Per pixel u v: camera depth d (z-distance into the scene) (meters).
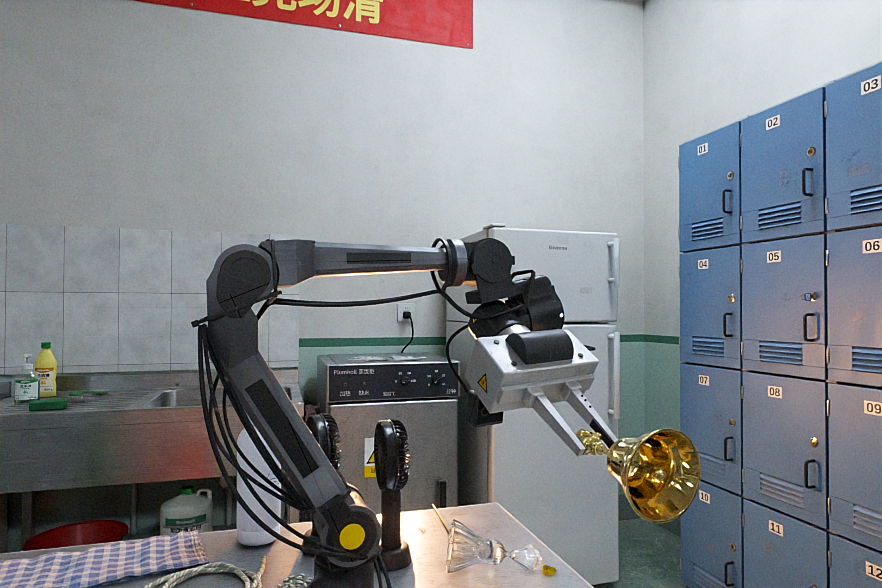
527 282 0.663
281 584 0.783
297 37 2.525
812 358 1.607
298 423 0.561
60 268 2.241
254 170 2.464
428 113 2.695
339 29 2.575
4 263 2.187
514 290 0.657
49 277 2.229
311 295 2.526
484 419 0.681
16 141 2.211
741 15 2.400
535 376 0.566
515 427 2.095
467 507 1.090
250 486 0.483
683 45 2.743
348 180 2.581
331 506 0.554
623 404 2.979
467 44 2.751
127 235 2.311
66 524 2.240
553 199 2.879
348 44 2.590
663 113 2.883
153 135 2.351
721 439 1.935
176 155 2.375
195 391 2.289
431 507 2.120
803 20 2.115
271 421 0.550
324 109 2.555
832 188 1.553
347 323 2.570
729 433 1.901
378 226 2.618
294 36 2.521
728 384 1.906
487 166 2.778
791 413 1.672
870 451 1.449
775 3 2.235
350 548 0.560
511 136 2.817
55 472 1.753
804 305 1.633
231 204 2.435
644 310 3.022
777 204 1.724
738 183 1.870
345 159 2.578
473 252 0.632
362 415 2.051
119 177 2.312
